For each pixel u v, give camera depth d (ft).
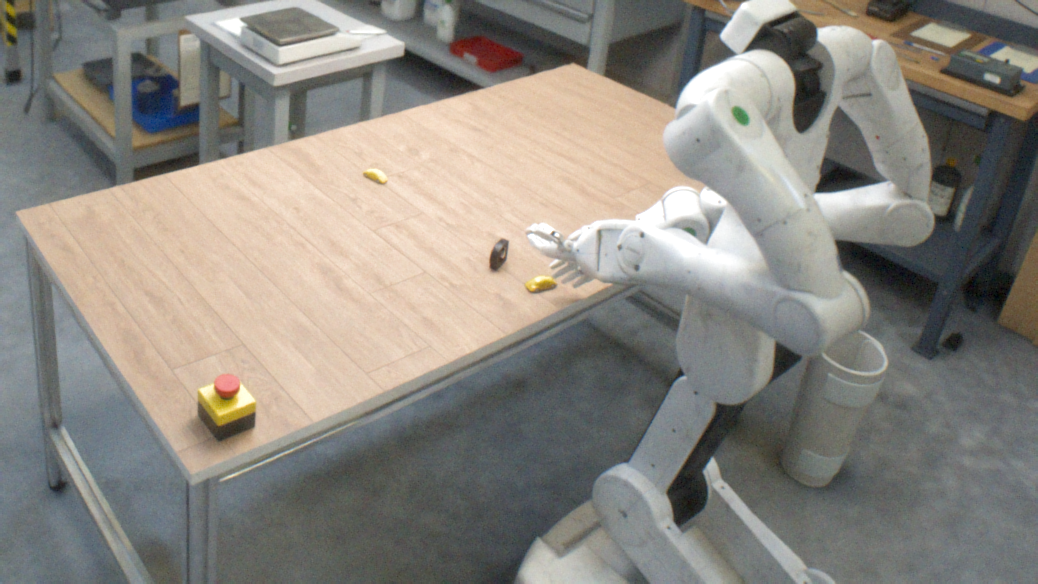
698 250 4.076
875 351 6.812
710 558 5.043
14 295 9.781
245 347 5.181
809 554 6.356
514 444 7.732
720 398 4.423
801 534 6.548
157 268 5.908
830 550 6.365
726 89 3.796
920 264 8.570
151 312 5.478
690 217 5.003
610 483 5.156
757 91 3.898
